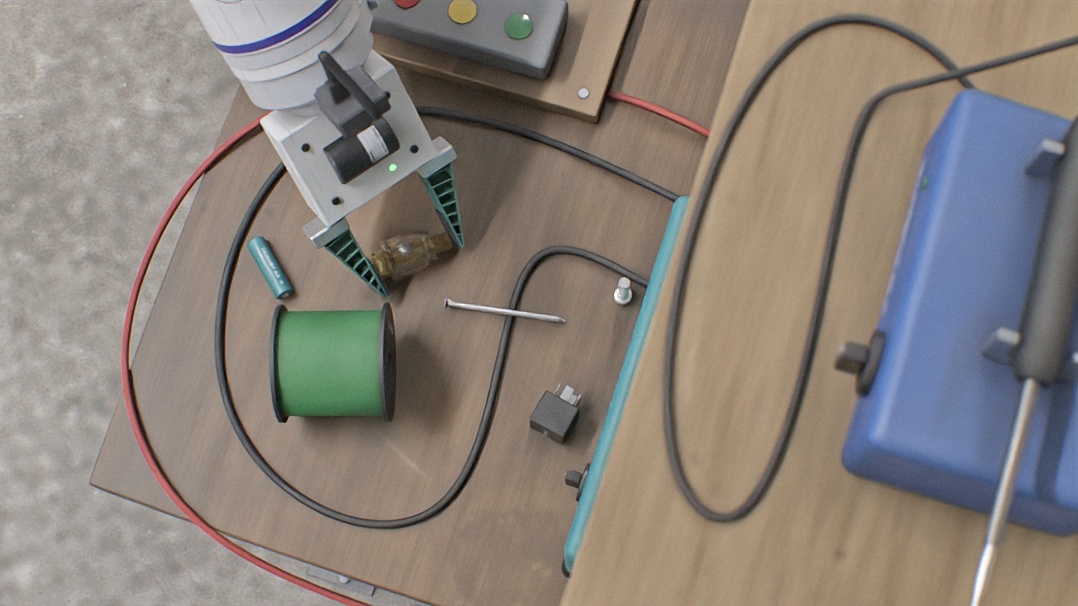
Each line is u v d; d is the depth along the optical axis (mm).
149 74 2227
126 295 2146
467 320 1201
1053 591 671
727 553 678
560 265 1210
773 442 690
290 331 1121
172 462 1177
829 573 675
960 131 646
